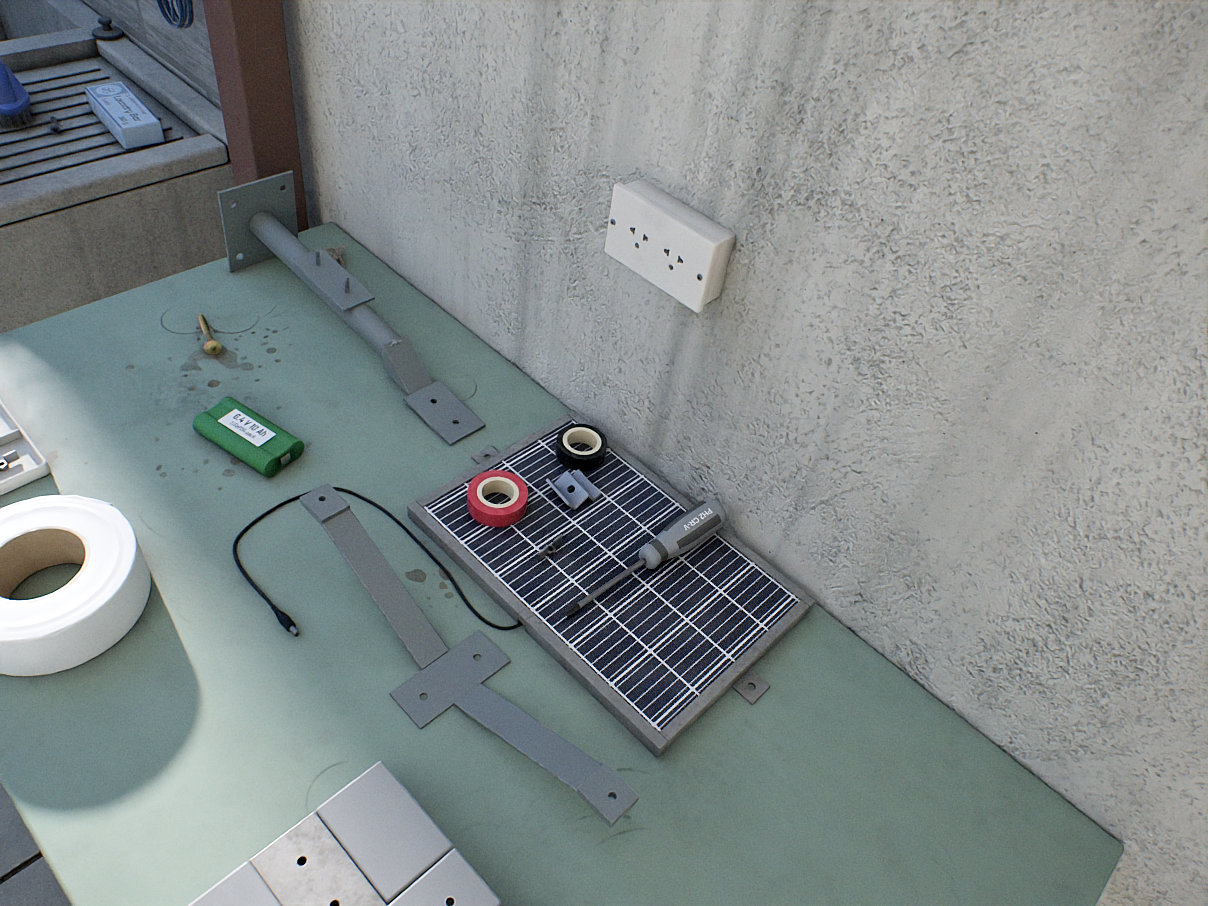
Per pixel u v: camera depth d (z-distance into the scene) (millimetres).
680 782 741
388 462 948
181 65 1394
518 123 891
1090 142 533
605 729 766
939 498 734
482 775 722
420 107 995
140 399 963
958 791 769
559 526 898
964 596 763
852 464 785
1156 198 522
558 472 950
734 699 803
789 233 720
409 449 966
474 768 725
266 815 676
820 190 681
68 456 894
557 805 713
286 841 625
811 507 845
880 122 622
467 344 1104
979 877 718
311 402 996
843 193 668
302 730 728
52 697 717
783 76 659
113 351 1010
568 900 663
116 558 754
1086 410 611
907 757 786
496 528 885
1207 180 499
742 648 824
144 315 1061
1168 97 494
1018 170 571
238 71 1061
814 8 618
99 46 1452
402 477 936
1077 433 623
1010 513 692
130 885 629
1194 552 602
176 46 1372
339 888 609
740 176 728
